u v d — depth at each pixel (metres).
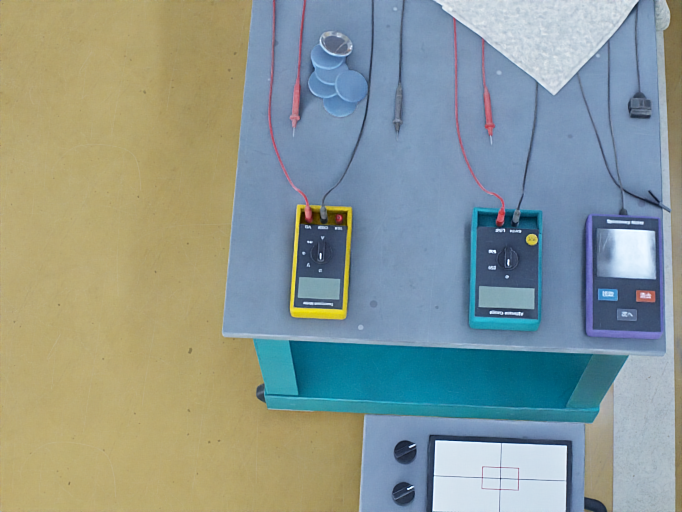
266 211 2.320
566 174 2.333
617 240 2.248
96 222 3.110
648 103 2.355
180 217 3.110
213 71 3.235
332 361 2.743
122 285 3.057
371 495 2.145
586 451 2.908
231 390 2.970
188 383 2.977
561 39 2.416
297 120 2.372
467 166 2.341
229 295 2.271
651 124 2.362
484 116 2.373
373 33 2.429
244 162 2.352
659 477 2.882
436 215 2.312
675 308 3.013
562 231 2.298
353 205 2.321
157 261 3.075
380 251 2.292
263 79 2.405
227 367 2.988
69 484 2.905
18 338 3.019
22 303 3.047
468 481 2.141
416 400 2.712
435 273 2.277
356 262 2.286
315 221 2.287
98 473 2.912
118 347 3.008
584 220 2.304
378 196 2.325
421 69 2.406
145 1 3.305
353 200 2.324
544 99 2.382
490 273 2.221
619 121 2.365
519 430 2.176
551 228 2.300
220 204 3.119
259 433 2.936
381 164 2.345
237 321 2.255
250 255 2.294
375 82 2.399
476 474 2.144
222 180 3.139
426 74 2.403
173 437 2.936
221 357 2.996
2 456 2.928
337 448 2.922
